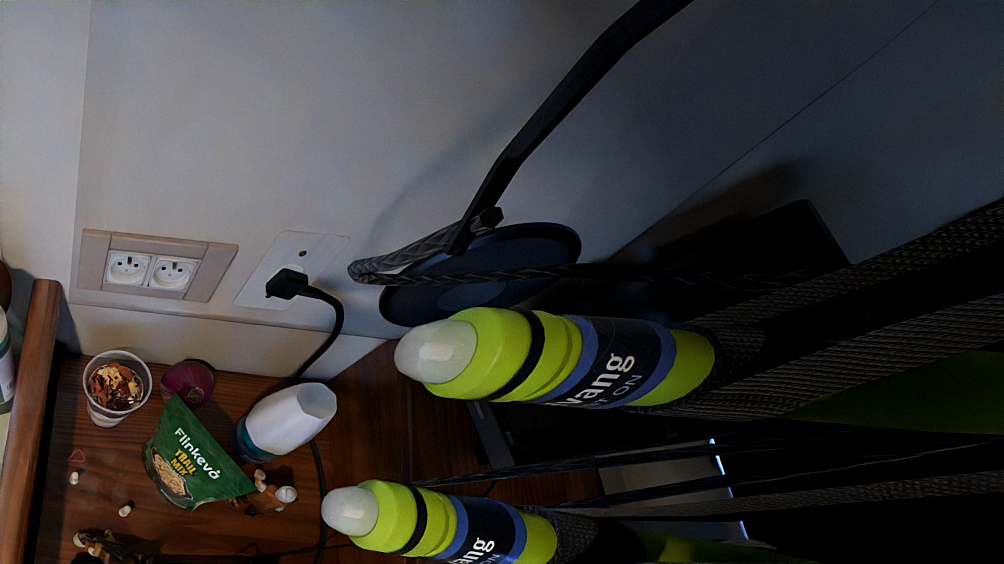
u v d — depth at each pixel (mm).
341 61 263
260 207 368
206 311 513
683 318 326
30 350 480
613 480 461
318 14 244
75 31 275
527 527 127
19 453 443
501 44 246
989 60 235
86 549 543
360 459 556
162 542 578
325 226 378
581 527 126
